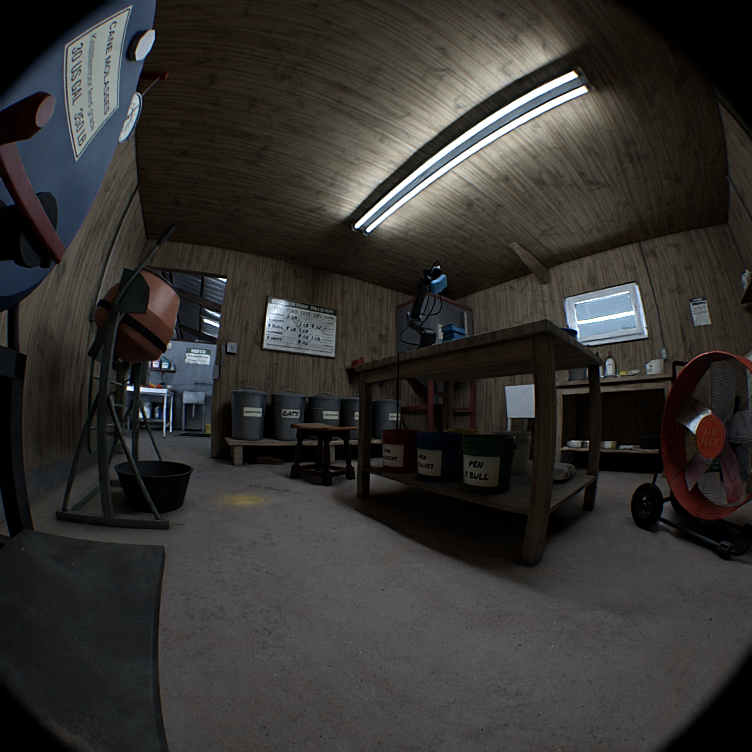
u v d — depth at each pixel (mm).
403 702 304
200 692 257
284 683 339
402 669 397
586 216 1886
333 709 285
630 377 1785
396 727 242
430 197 2137
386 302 4125
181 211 2103
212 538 960
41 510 644
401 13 506
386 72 945
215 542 931
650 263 1839
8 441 181
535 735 154
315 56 814
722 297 1112
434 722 246
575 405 2661
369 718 266
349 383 3726
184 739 132
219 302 6866
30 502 647
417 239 2836
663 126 525
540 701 231
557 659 328
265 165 1729
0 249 67
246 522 1191
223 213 2271
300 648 453
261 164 1712
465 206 2196
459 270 3447
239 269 3024
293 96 1109
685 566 400
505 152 1463
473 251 2953
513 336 926
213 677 308
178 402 5777
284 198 2170
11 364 186
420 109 1220
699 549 428
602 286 2404
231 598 602
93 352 860
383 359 1596
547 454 810
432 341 1538
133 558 249
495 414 3696
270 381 3187
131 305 905
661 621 265
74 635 85
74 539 226
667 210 1267
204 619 483
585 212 1838
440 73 909
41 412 855
